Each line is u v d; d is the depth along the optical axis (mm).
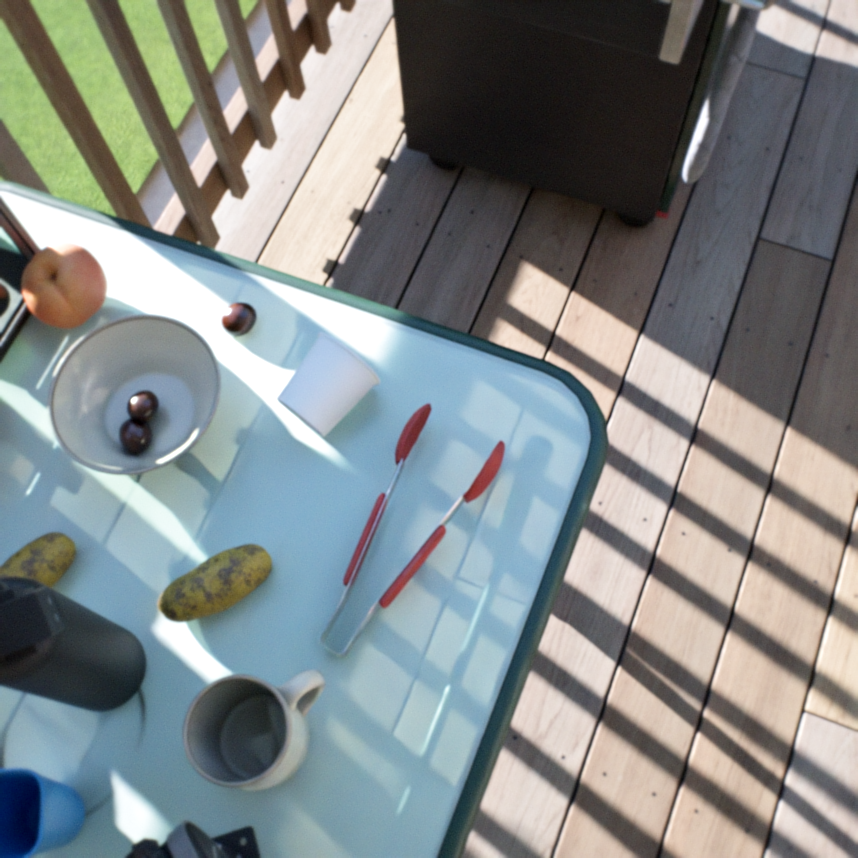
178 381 874
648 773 1403
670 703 1439
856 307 1677
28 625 492
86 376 853
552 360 1668
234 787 659
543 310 1707
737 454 1585
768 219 1755
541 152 1618
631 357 1696
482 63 1480
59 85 1166
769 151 1814
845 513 1536
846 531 1524
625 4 854
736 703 1433
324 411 816
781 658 1455
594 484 832
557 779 1407
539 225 1776
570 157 1600
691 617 1487
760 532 1532
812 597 1488
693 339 1670
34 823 742
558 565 804
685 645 1471
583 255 1747
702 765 1402
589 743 1452
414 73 1563
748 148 1819
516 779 1410
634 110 1442
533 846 1373
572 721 1437
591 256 1744
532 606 793
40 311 863
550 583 798
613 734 1427
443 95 1585
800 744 1405
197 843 602
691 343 1667
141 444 837
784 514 1541
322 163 1857
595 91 1438
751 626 1476
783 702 1430
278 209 1822
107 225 962
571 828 1380
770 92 1868
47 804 662
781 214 1758
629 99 1425
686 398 1628
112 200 1384
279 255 1782
